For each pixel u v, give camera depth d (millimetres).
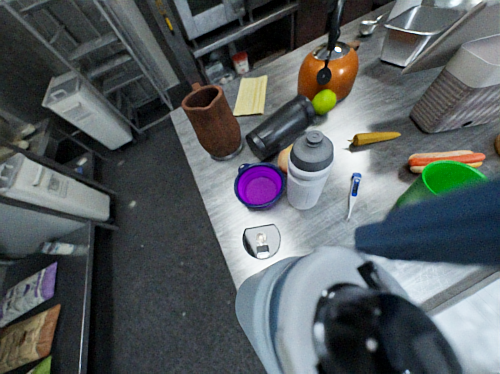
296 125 409
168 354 983
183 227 1377
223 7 1436
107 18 1238
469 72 296
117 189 1751
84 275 1056
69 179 1274
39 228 1189
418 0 579
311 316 57
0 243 1134
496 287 241
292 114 401
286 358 53
